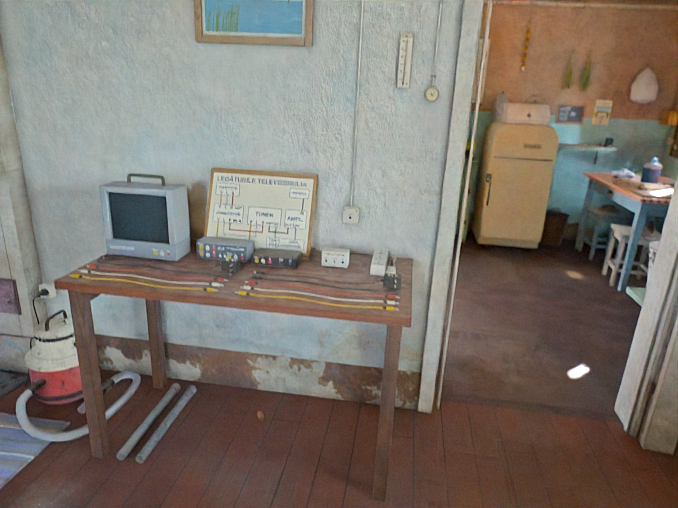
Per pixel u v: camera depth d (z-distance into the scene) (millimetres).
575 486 1854
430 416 2217
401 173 1928
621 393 2267
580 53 4577
